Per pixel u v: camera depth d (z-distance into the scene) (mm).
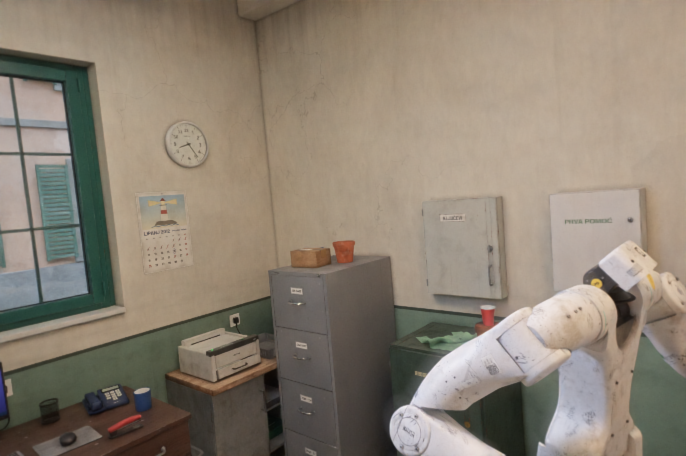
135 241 2858
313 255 2775
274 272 2802
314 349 2652
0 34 2364
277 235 3692
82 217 2730
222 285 3328
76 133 2695
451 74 2619
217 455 2699
